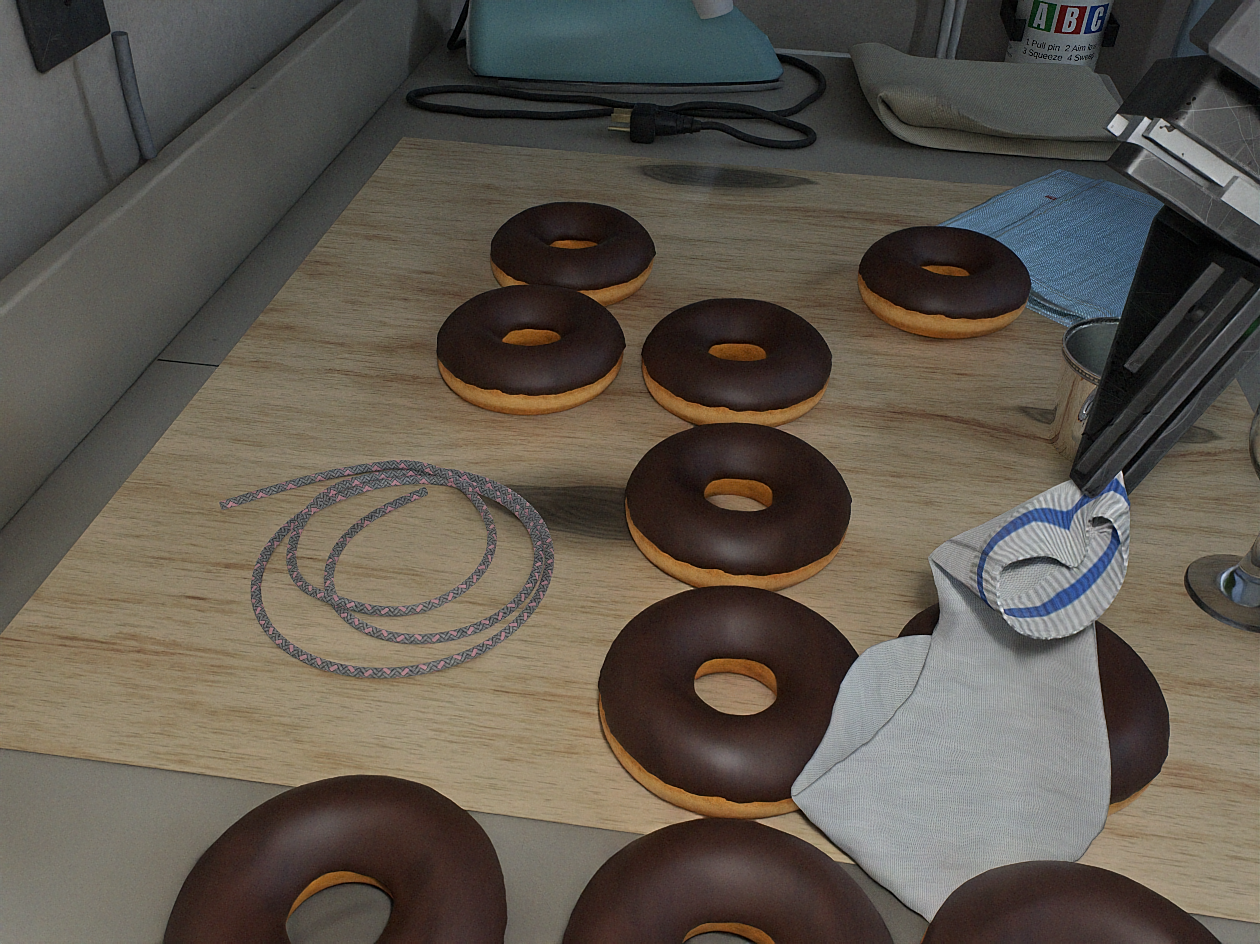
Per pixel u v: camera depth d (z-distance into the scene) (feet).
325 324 2.256
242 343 2.192
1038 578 1.087
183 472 1.872
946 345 2.258
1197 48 4.246
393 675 1.524
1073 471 1.071
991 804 1.283
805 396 1.954
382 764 1.421
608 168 2.904
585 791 1.397
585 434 1.987
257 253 2.492
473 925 1.136
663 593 1.676
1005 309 2.210
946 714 1.294
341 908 1.270
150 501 1.811
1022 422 2.052
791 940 1.148
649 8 3.258
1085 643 1.134
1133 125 1.026
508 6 3.259
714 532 1.607
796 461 1.736
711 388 1.928
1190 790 1.425
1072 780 1.220
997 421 2.053
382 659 1.559
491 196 2.751
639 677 1.380
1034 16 4.363
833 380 2.146
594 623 1.624
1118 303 2.348
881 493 1.878
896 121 3.093
